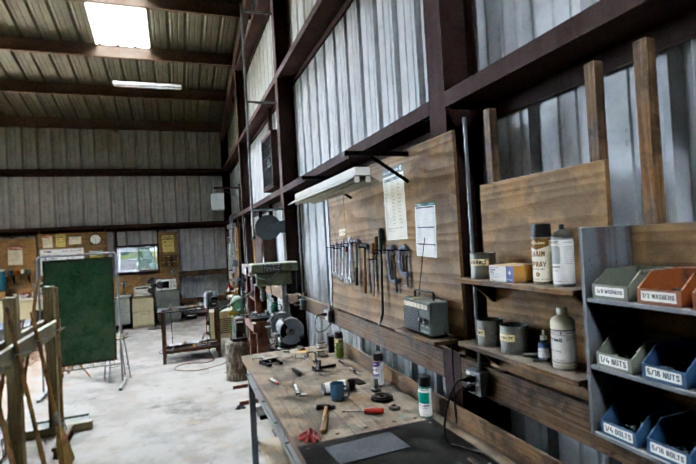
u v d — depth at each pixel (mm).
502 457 1876
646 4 1301
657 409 1278
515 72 1803
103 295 6326
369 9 3504
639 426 1237
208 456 4058
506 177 2156
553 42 1596
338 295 3831
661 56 1453
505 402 1929
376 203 3017
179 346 7686
